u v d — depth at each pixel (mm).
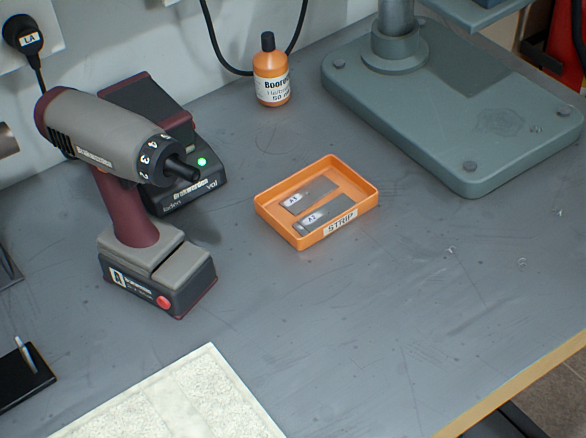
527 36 1619
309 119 1152
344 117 1150
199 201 1062
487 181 1018
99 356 916
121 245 929
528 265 960
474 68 1152
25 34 926
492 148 1046
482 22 903
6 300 977
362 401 858
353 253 988
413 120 1091
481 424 1604
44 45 975
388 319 923
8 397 881
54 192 1090
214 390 872
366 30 1279
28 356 878
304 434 838
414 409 848
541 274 950
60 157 1122
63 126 827
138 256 917
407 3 1105
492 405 877
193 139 1041
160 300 921
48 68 1037
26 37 928
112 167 815
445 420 838
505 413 1620
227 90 1206
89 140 814
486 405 867
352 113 1155
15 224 1056
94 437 847
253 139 1133
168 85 1156
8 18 933
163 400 869
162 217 1048
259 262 989
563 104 1091
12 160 1083
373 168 1081
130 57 1095
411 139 1068
